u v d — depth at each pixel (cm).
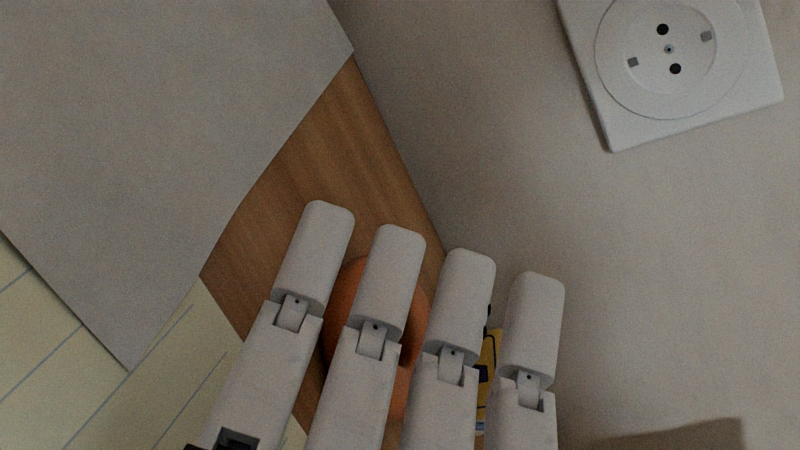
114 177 17.2
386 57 34.2
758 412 36.6
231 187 22.3
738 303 34.0
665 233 33.6
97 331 15.7
